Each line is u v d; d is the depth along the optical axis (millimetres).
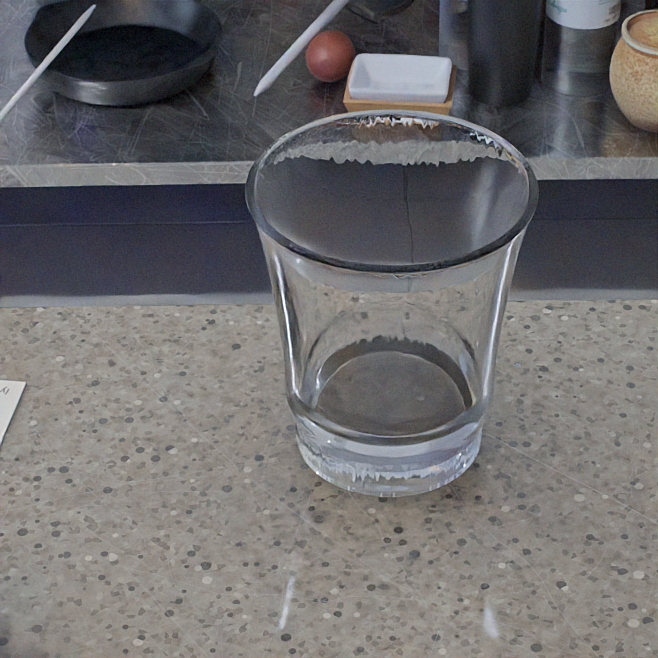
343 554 489
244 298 2080
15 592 479
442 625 467
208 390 548
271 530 497
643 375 550
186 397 545
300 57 2066
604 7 1903
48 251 2166
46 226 2212
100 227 2207
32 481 515
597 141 1904
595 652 458
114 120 1956
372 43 2091
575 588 477
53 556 490
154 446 527
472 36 1926
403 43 2090
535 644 461
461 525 498
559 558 486
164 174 1891
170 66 2042
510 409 538
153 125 1945
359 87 1931
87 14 1979
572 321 574
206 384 550
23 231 2203
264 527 498
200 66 1963
